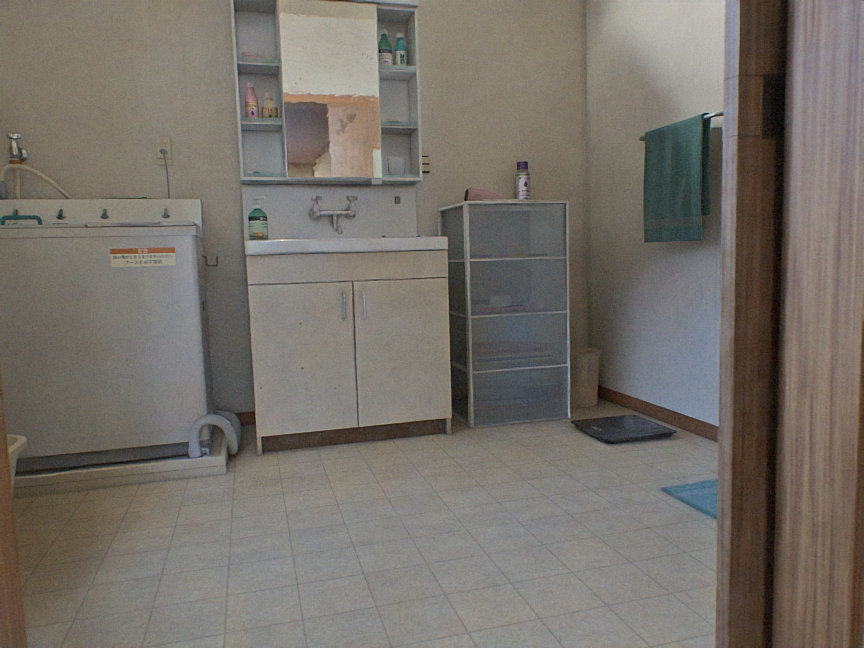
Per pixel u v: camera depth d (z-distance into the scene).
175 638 1.257
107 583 1.484
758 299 0.878
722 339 0.895
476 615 1.306
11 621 0.641
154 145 2.697
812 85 0.801
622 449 2.382
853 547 0.782
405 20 2.898
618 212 2.996
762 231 0.870
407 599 1.376
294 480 2.149
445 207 2.908
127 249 2.210
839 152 0.770
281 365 2.417
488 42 3.049
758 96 0.849
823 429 0.813
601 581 1.427
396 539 1.672
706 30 2.371
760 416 0.897
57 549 1.672
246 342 2.869
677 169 2.431
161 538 1.721
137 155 2.683
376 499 1.956
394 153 2.966
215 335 2.831
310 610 1.344
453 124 3.038
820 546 0.828
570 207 3.240
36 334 2.158
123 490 2.101
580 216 3.259
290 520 1.816
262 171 2.816
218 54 2.733
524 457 2.321
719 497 0.919
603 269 3.150
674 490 1.929
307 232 2.875
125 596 1.423
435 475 2.157
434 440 2.572
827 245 0.793
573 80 3.184
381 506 1.899
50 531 1.789
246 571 1.522
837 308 0.784
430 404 2.591
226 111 2.762
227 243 2.810
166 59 2.681
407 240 2.491
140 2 2.636
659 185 2.542
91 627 1.304
